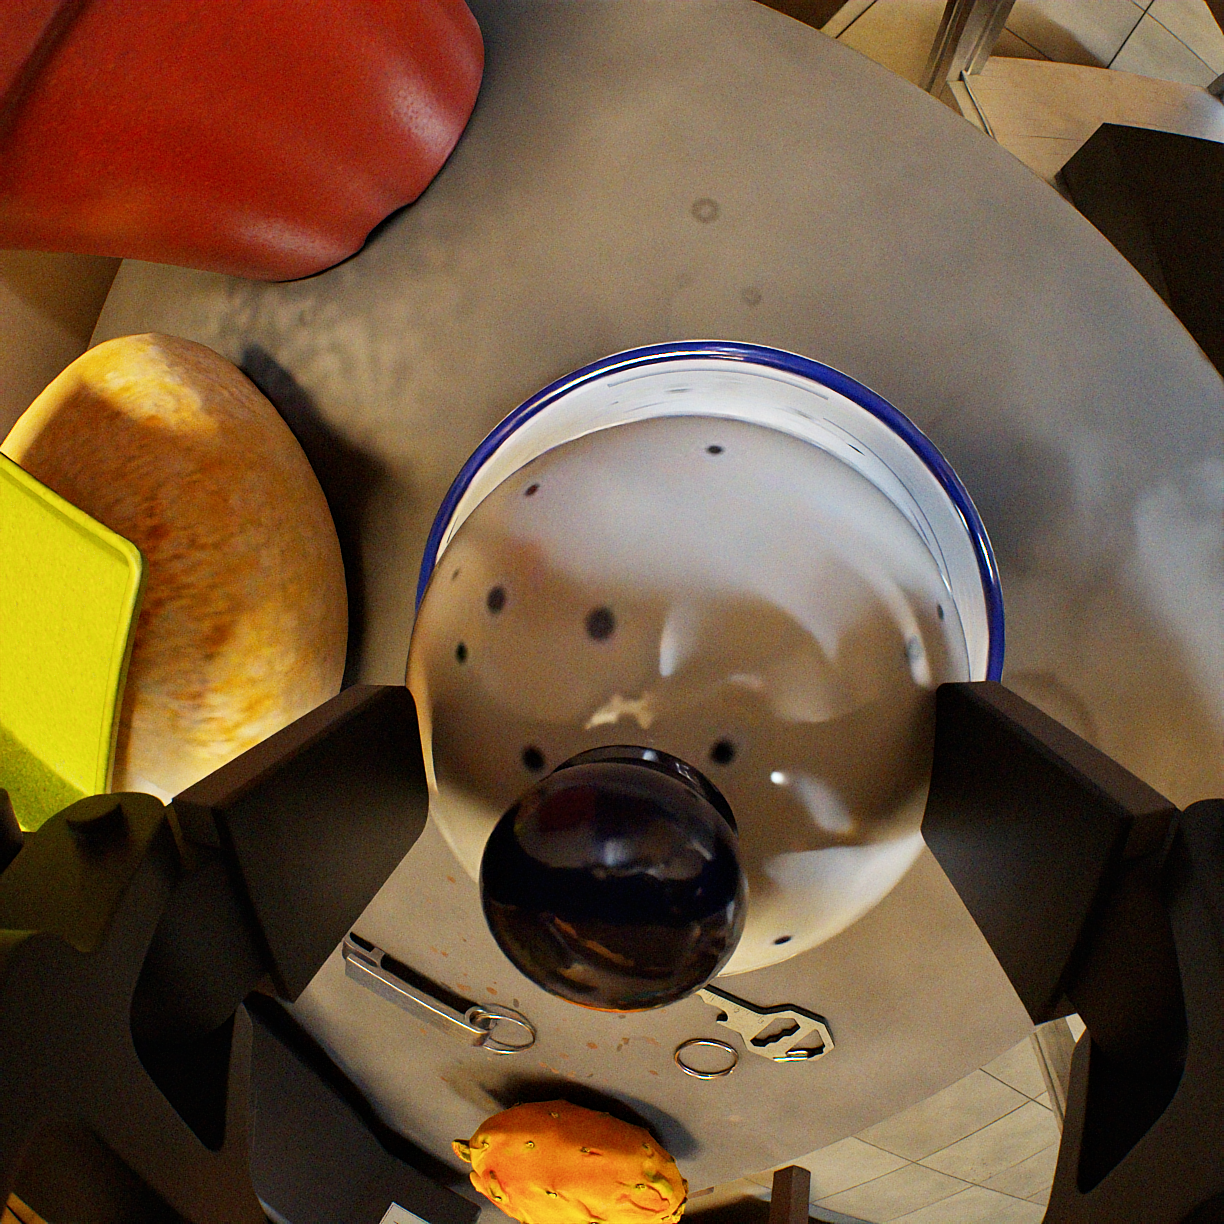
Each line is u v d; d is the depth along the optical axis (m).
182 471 0.114
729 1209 0.919
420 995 0.192
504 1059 0.203
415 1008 0.191
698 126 0.119
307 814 0.050
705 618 0.061
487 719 0.068
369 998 0.216
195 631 0.113
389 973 0.207
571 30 0.119
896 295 0.117
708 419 0.083
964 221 0.107
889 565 0.067
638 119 0.122
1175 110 0.258
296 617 0.137
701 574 0.063
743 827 0.059
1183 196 0.234
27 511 0.087
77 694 0.097
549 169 0.131
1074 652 0.121
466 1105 0.221
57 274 0.158
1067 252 0.101
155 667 0.109
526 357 0.143
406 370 0.153
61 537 0.089
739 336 0.129
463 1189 0.254
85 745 0.100
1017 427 0.115
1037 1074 0.659
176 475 0.112
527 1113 0.182
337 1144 0.202
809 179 0.116
